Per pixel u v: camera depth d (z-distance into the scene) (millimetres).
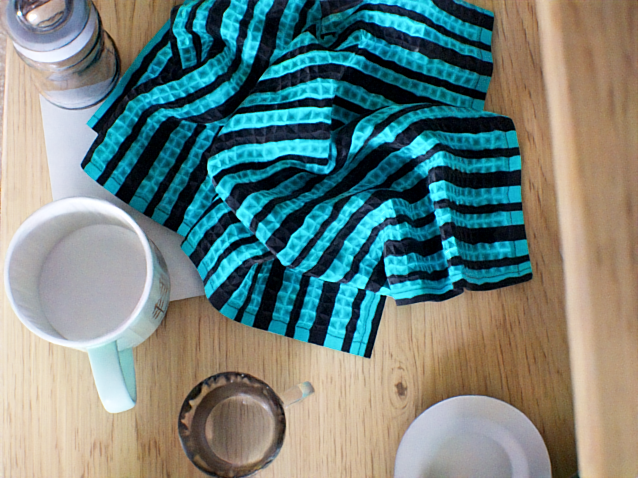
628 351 302
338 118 742
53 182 738
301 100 690
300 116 688
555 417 701
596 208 312
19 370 709
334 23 717
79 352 712
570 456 695
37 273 698
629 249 309
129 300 713
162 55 755
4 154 744
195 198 724
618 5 326
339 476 693
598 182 313
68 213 665
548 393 705
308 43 701
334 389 706
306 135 691
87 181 738
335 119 741
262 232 682
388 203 697
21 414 703
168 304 714
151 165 731
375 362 710
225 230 700
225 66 716
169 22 762
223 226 702
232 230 697
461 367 709
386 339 713
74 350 712
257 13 724
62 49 655
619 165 315
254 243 693
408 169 728
